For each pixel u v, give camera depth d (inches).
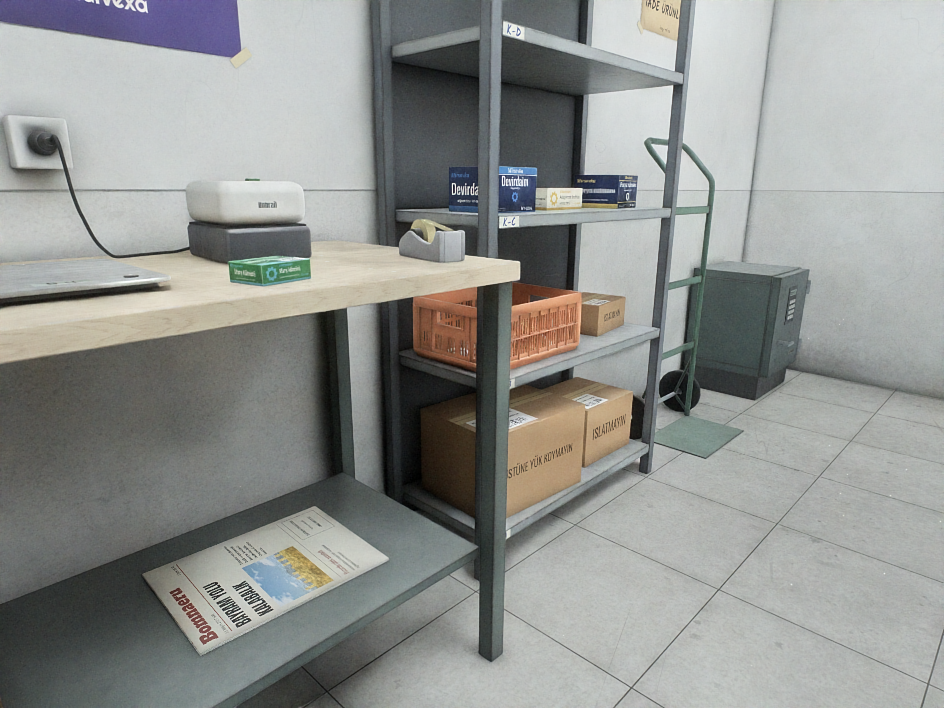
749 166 134.31
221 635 40.43
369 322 66.31
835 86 122.69
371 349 67.23
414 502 71.40
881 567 66.67
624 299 82.32
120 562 48.48
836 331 130.93
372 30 59.07
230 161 52.16
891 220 120.49
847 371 130.92
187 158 49.61
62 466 47.30
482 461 48.77
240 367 56.44
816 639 55.96
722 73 116.18
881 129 118.83
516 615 58.74
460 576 64.52
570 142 85.15
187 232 50.72
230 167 52.26
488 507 49.32
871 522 75.63
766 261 138.03
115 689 36.35
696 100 110.71
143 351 50.00
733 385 120.69
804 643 55.45
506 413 47.60
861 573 65.60
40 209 43.17
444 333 64.04
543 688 50.25
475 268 41.33
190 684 36.76
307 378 61.94
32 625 41.52
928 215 116.33
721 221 129.05
